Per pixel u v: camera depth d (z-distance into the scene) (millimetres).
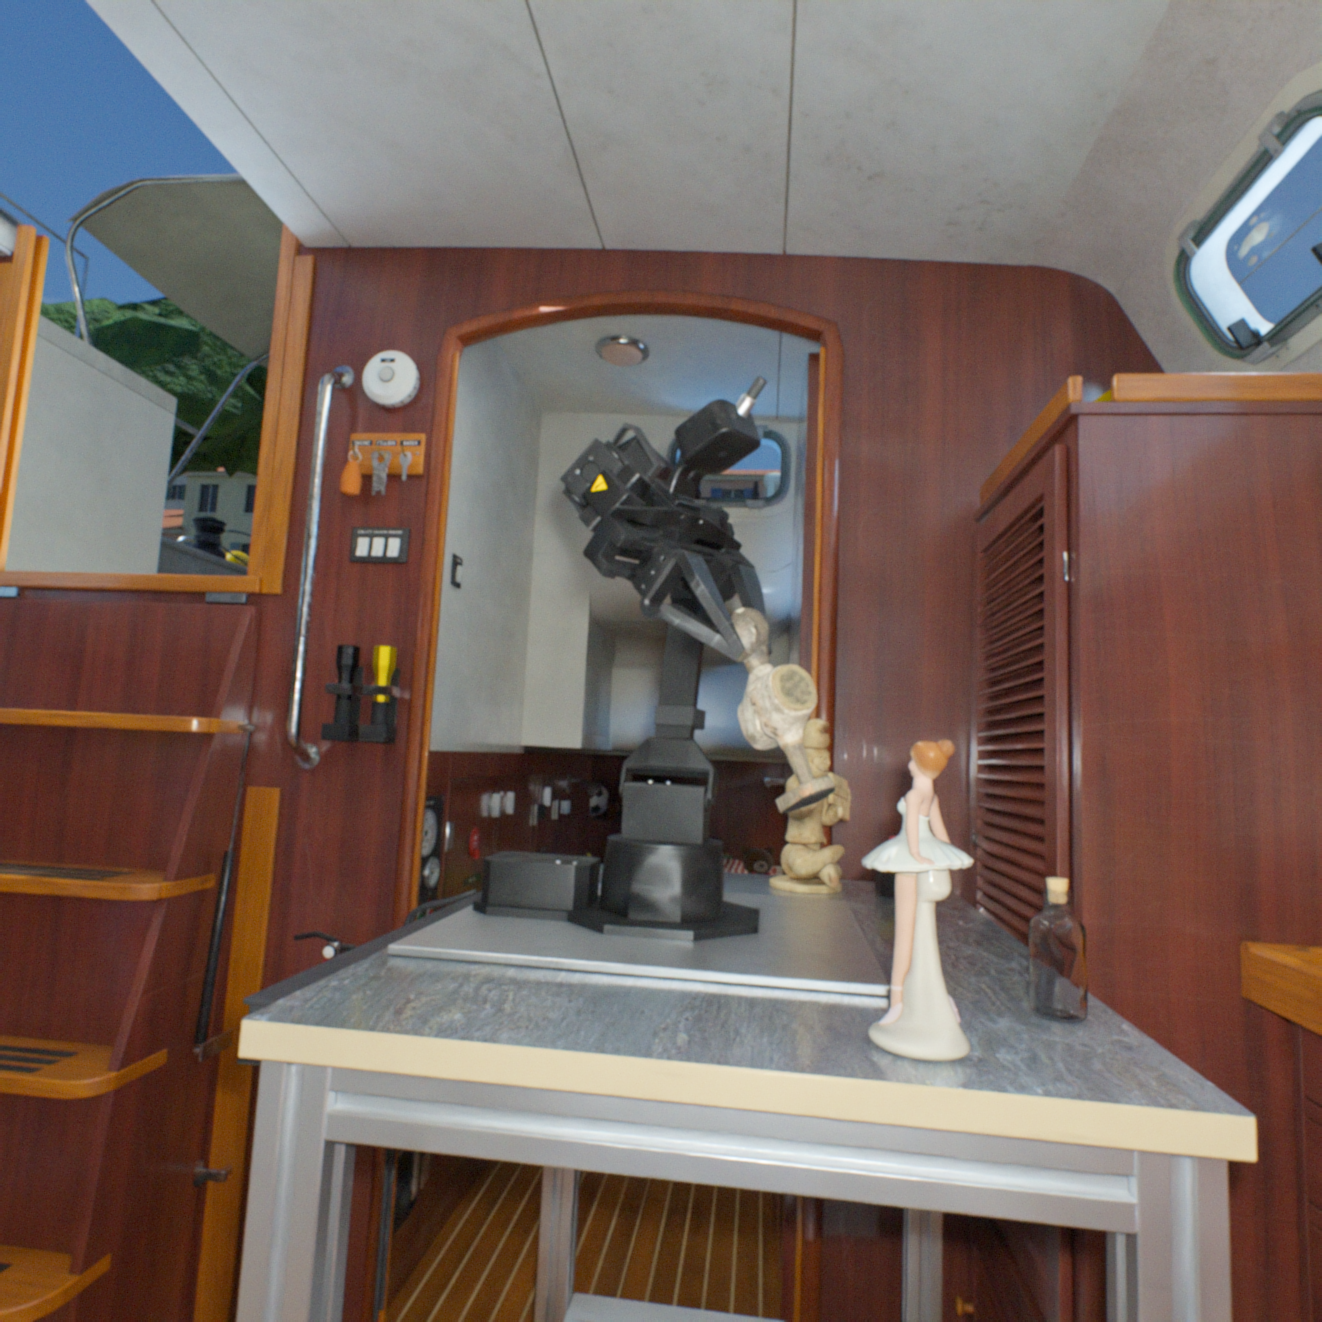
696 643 970
